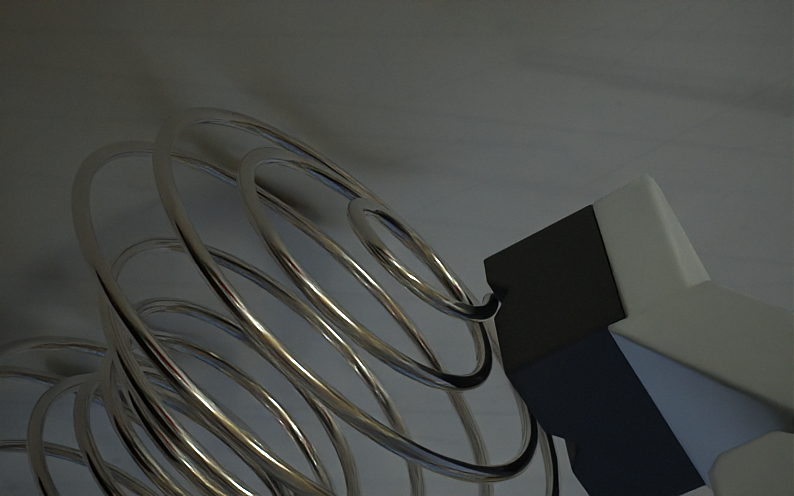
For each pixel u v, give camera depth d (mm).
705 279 119
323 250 140
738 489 87
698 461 111
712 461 108
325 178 125
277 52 127
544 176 139
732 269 150
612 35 131
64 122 127
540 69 132
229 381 147
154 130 129
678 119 138
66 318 139
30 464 116
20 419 145
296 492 96
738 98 138
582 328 107
